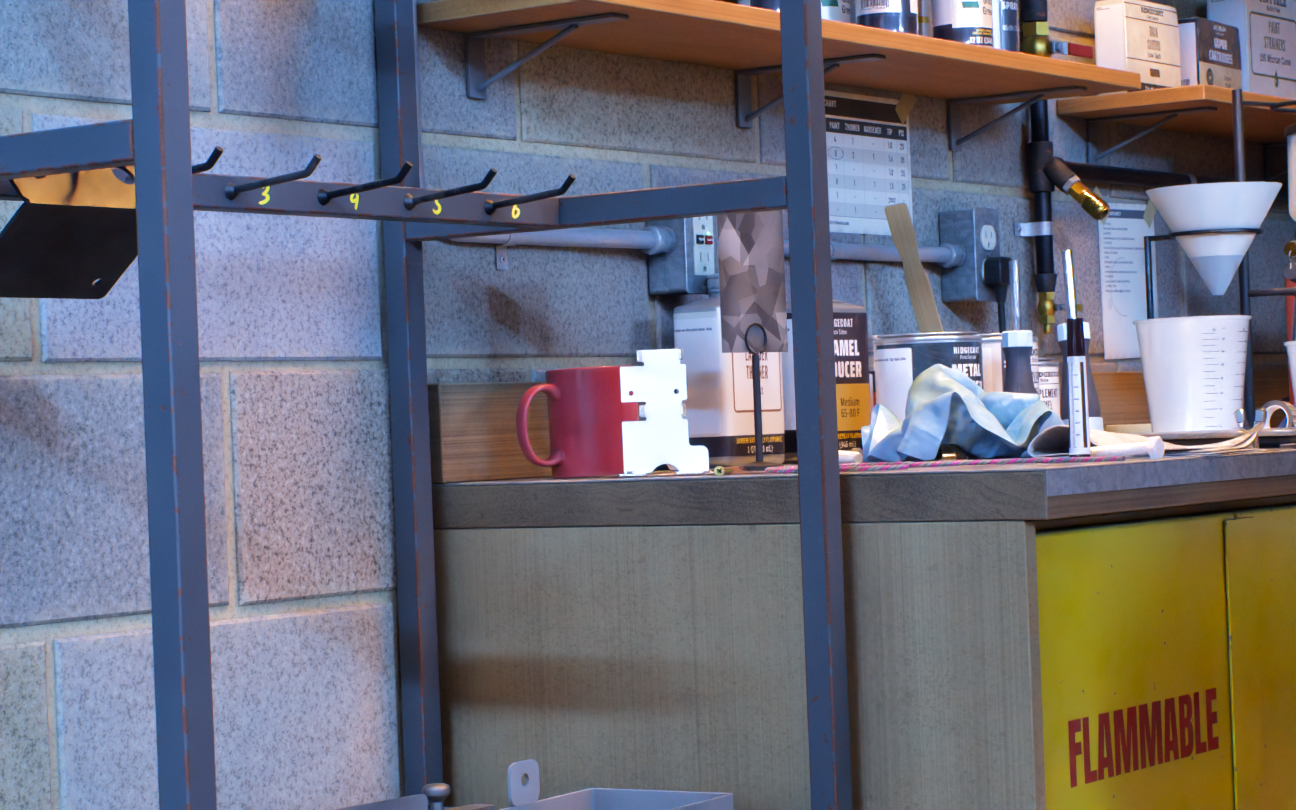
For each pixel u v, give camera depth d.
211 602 2.382
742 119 3.035
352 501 2.526
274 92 2.464
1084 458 2.408
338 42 2.532
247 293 2.429
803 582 2.321
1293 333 3.291
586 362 2.816
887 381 2.865
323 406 2.501
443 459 2.597
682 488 2.447
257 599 2.425
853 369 2.995
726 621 2.425
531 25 2.626
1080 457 2.413
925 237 3.347
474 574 2.578
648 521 2.468
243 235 2.427
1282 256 4.174
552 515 2.527
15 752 2.206
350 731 2.515
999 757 2.280
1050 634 2.323
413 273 2.559
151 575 1.736
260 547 2.431
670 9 2.594
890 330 3.275
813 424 2.313
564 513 2.519
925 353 2.843
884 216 3.272
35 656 2.225
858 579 2.350
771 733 2.402
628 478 2.485
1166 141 3.875
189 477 1.733
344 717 2.509
